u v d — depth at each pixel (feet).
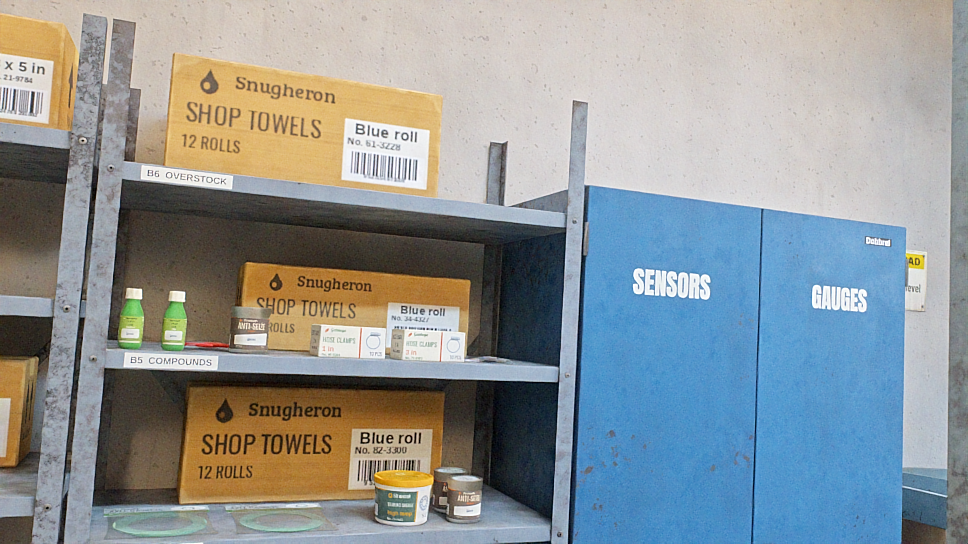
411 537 5.016
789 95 8.274
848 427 6.353
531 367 5.381
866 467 6.402
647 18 7.670
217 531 4.764
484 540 5.195
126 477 5.798
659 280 5.763
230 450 5.494
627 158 7.509
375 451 5.870
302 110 5.056
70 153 4.391
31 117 4.537
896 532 6.485
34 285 5.641
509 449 6.444
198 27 6.139
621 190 5.684
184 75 4.814
